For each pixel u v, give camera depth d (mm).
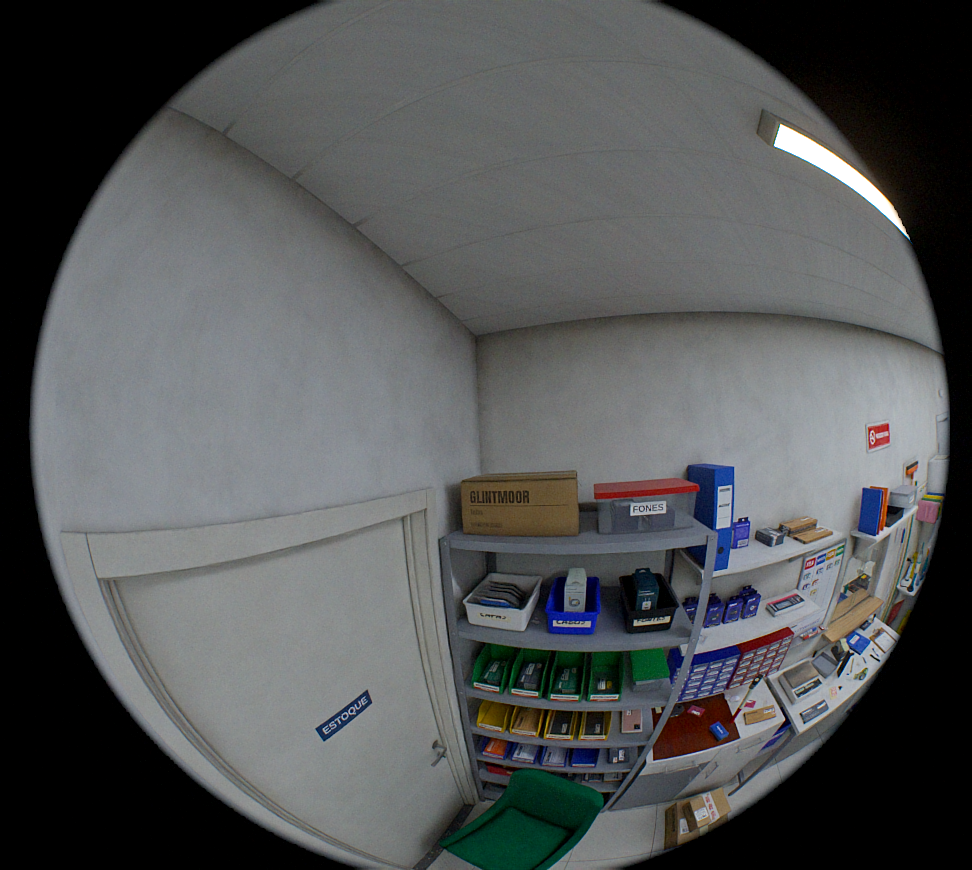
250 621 276
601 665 757
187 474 208
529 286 835
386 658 560
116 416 107
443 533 827
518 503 768
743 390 816
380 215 479
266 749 137
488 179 412
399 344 689
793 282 501
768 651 499
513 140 314
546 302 939
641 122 225
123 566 79
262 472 326
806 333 672
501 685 687
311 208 374
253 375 317
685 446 898
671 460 914
